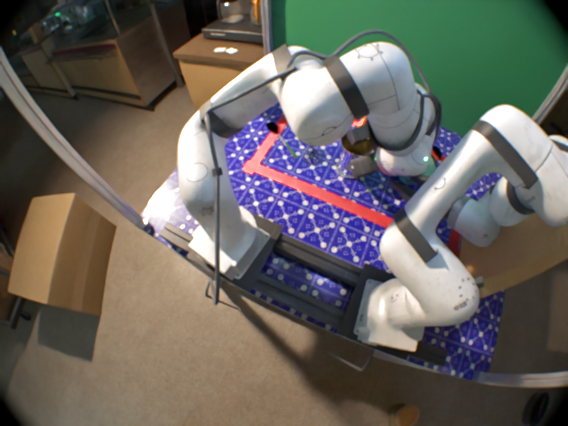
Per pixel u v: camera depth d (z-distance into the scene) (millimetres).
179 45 2085
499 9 359
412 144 324
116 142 2056
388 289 448
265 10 721
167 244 625
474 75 592
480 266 485
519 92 524
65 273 1067
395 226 292
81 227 1244
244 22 1178
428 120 322
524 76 469
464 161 224
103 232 1470
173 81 2476
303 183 705
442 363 437
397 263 290
